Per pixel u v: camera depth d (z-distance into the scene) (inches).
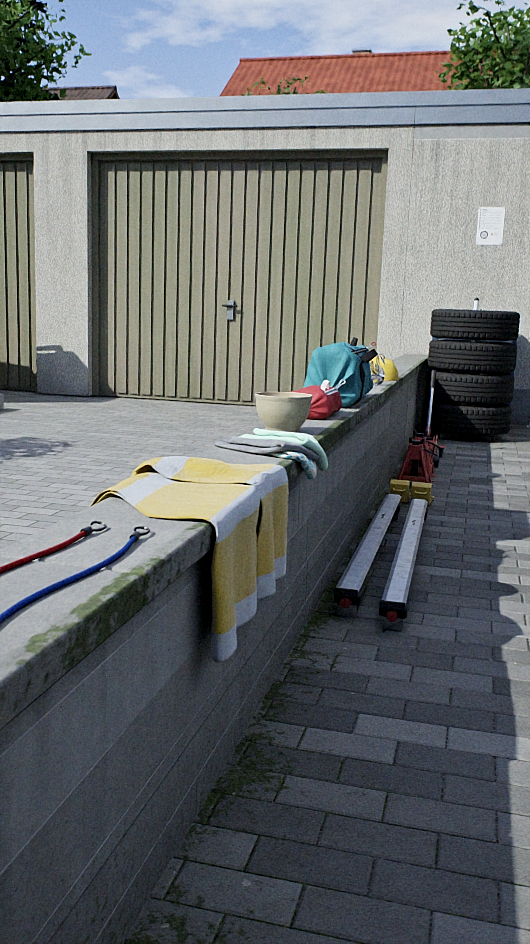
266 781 63.28
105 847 43.26
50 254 310.35
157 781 50.26
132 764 46.07
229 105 283.46
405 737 70.60
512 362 235.09
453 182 271.06
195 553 50.54
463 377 232.43
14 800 33.73
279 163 288.67
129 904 47.35
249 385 304.90
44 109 300.01
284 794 61.65
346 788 62.72
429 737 70.76
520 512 153.48
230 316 301.46
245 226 295.93
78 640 35.86
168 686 50.83
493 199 268.93
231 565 55.37
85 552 45.89
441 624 96.62
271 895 51.03
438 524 142.53
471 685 81.02
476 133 266.84
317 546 98.17
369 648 89.01
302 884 52.26
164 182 299.91
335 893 51.39
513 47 564.17
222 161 294.04
